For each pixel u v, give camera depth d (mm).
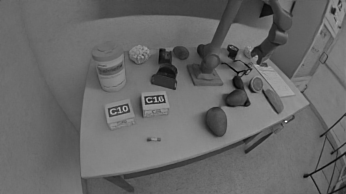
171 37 760
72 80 730
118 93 519
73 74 704
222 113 431
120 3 523
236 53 819
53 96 736
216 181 1130
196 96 564
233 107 552
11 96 311
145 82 578
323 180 1040
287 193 1012
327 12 434
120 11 554
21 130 358
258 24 833
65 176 654
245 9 716
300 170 1200
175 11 642
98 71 440
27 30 374
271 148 1412
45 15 386
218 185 1105
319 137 1601
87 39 593
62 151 725
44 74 605
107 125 423
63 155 723
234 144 1214
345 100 1233
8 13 189
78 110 930
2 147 207
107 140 390
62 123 822
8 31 233
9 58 281
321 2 431
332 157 1305
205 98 563
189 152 405
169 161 379
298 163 1271
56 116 747
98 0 469
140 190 1005
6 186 152
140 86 559
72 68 674
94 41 618
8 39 248
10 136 273
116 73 462
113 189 964
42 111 576
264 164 1268
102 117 439
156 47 782
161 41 761
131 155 373
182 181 1107
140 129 434
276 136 1540
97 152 358
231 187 1094
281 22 367
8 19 205
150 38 725
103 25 575
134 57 595
